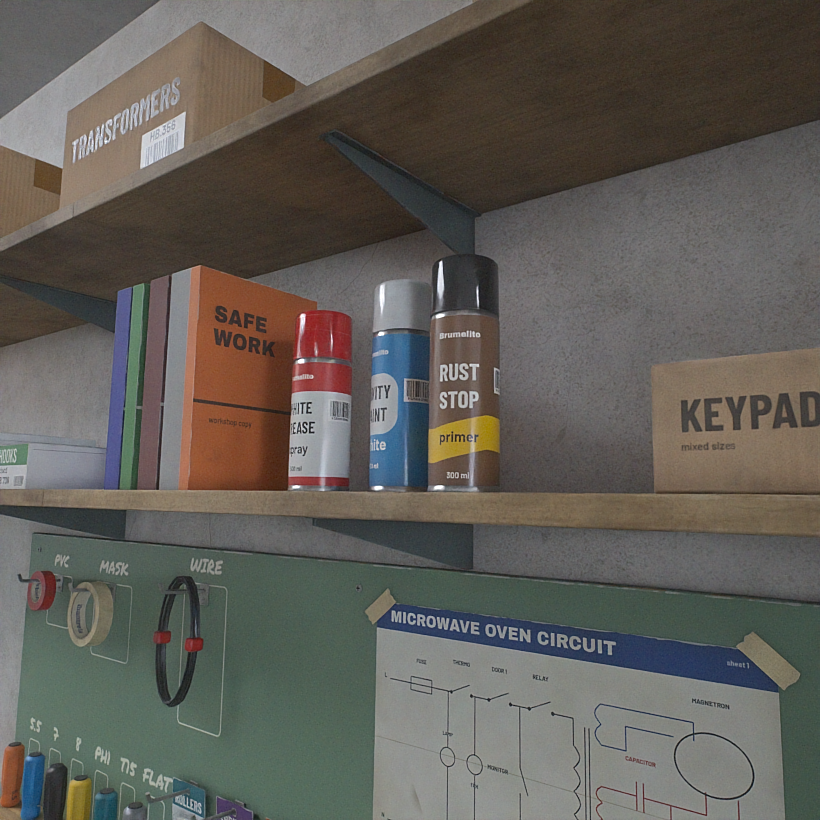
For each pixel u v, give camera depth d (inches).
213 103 30.27
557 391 28.91
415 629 31.14
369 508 19.92
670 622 24.54
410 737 30.69
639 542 26.15
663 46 20.19
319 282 38.51
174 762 40.63
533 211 30.58
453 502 18.18
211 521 42.02
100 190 31.94
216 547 41.45
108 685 45.72
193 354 29.08
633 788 24.66
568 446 28.34
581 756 25.92
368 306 36.03
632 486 26.55
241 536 40.17
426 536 27.97
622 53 20.53
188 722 40.25
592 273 28.54
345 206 31.58
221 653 39.14
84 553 49.43
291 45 42.37
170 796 37.98
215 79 30.43
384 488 24.08
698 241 26.04
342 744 33.05
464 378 21.74
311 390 25.80
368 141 25.82
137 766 42.80
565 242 29.45
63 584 50.75
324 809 33.29
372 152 26.46
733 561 24.10
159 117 31.32
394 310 24.83
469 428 21.53
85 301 46.46
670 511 14.78
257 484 31.04
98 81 57.59
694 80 21.78
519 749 27.47
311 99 23.49
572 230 29.31
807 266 23.70
